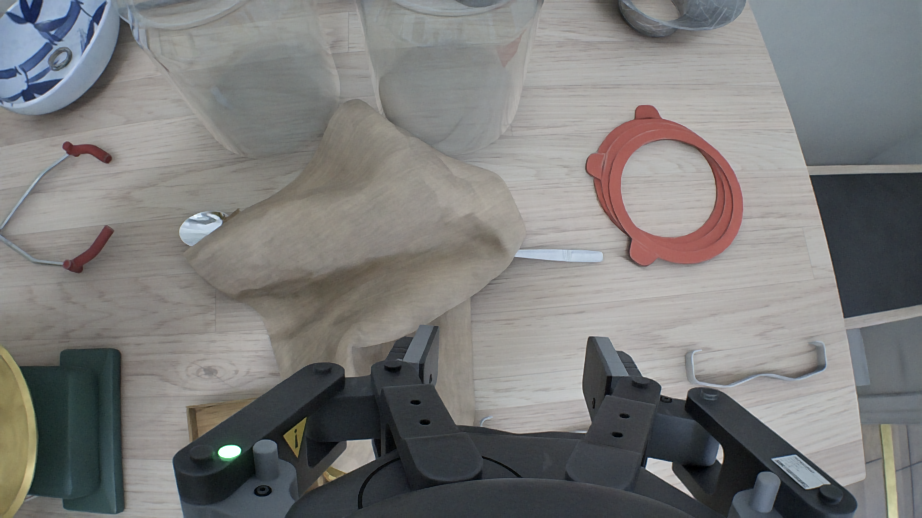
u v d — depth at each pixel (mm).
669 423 131
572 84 415
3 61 371
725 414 121
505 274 371
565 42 426
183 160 385
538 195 387
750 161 404
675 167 399
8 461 226
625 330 363
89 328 347
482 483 56
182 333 350
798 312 371
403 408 111
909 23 581
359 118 364
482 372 352
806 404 352
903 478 1129
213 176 382
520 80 414
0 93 357
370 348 339
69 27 402
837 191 824
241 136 392
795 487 90
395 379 136
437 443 94
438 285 325
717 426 117
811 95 790
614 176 387
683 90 419
